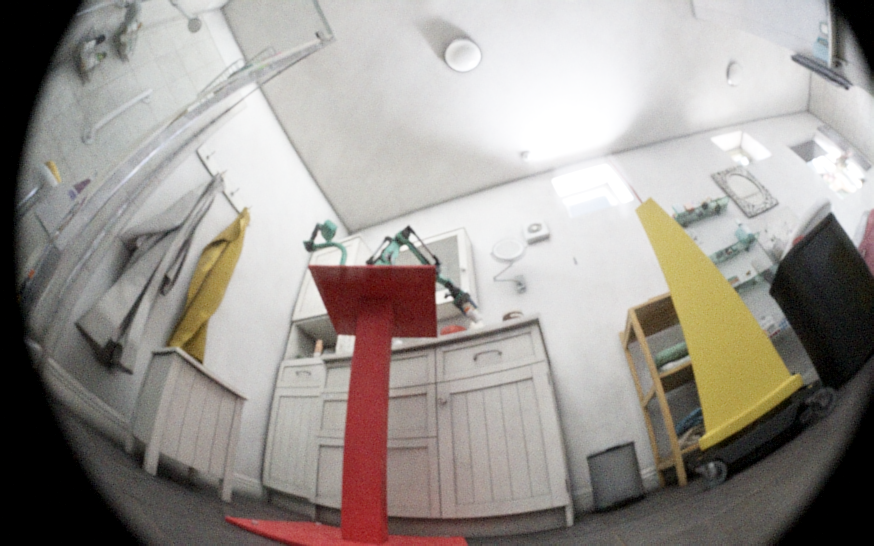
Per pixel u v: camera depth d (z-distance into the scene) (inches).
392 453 38.41
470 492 31.26
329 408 46.97
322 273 37.76
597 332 59.83
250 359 54.14
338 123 89.18
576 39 74.32
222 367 45.71
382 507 21.83
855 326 10.95
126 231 28.79
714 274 28.19
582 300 66.64
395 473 35.75
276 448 45.45
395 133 93.25
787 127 74.25
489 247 88.27
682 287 31.41
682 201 74.35
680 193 76.59
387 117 89.56
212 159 55.61
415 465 36.19
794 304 21.78
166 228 36.34
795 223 50.09
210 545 5.53
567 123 92.91
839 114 50.41
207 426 24.94
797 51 28.61
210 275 46.63
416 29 72.30
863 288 11.43
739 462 14.11
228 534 8.67
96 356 18.92
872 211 20.34
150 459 14.01
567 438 46.36
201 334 41.21
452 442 37.59
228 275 49.90
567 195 104.49
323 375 52.39
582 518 27.99
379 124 90.83
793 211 52.79
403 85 83.32
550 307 68.47
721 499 9.36
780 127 76.15
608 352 55.72
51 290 7.60
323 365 54.16
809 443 6.53
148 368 25.04
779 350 35.63
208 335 45.24
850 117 43.07
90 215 9.07
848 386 8.15
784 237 50.10
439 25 71.94
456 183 106.33
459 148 97.95
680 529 8.22
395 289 40.12
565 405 51.37
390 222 113.24
